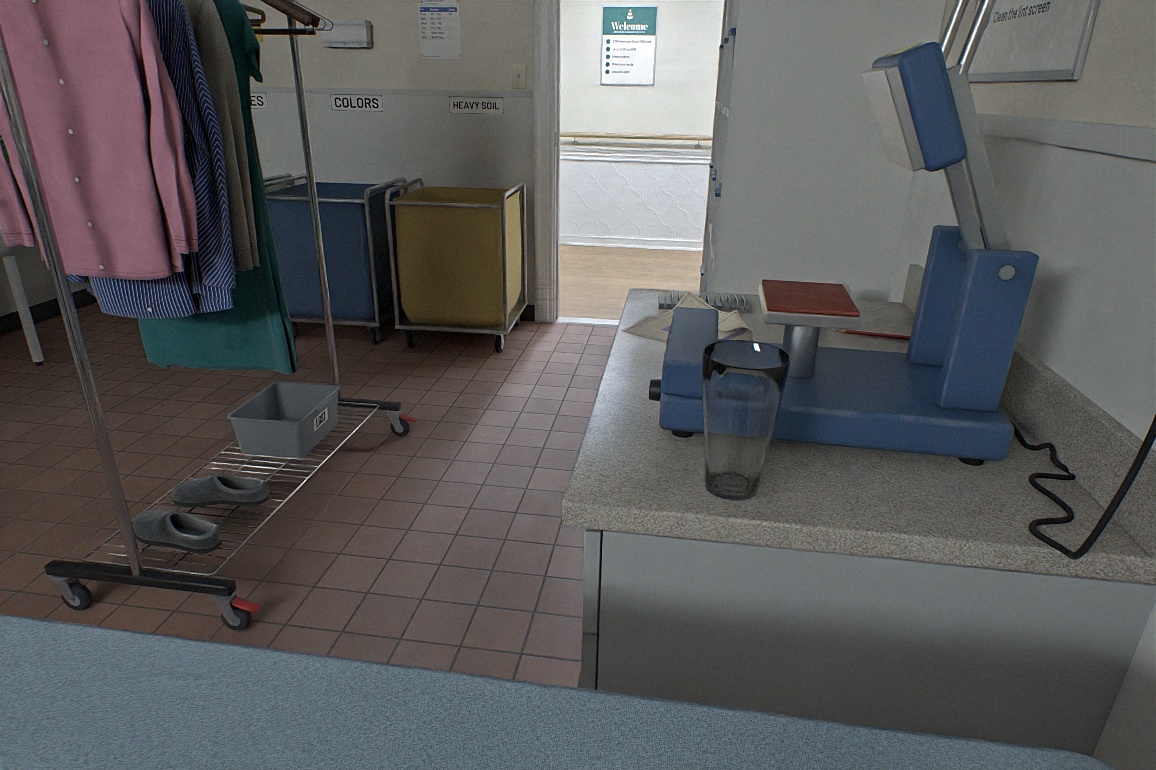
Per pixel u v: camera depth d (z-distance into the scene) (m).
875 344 1.249
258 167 1.912
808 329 0.911
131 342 3.751
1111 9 0.854
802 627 0.773
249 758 0.421
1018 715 0.775
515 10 3.588
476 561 2.078
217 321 1.994
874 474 0.826
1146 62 0.781
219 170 1.595
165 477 2.487
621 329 1.303
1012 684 0.761
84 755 0.421
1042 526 0.732
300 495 2.393
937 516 0.746
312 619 1.843
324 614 1.861
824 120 1.538
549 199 3.910
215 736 0.435
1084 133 0.869
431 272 3.523
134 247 1.566
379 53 3.763
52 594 1.916
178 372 3.379
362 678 0.479
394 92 3.815
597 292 4.806
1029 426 0.933
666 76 5.622
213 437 2.771
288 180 3.759
